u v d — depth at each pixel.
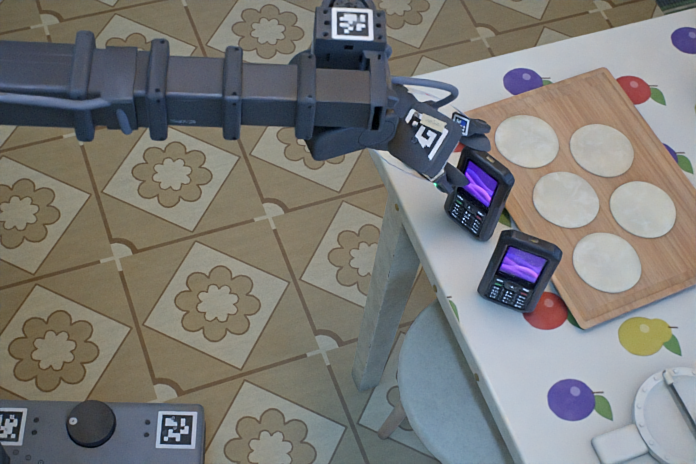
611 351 1.114
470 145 1.072
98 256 1.977
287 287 1.978
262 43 2.287
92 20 2.279
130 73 0.746
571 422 1.068
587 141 1.248
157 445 1.632
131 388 1.846
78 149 2.100
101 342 1.886
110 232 2.006
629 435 1.054
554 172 1.220
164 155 2.110
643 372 1.105
